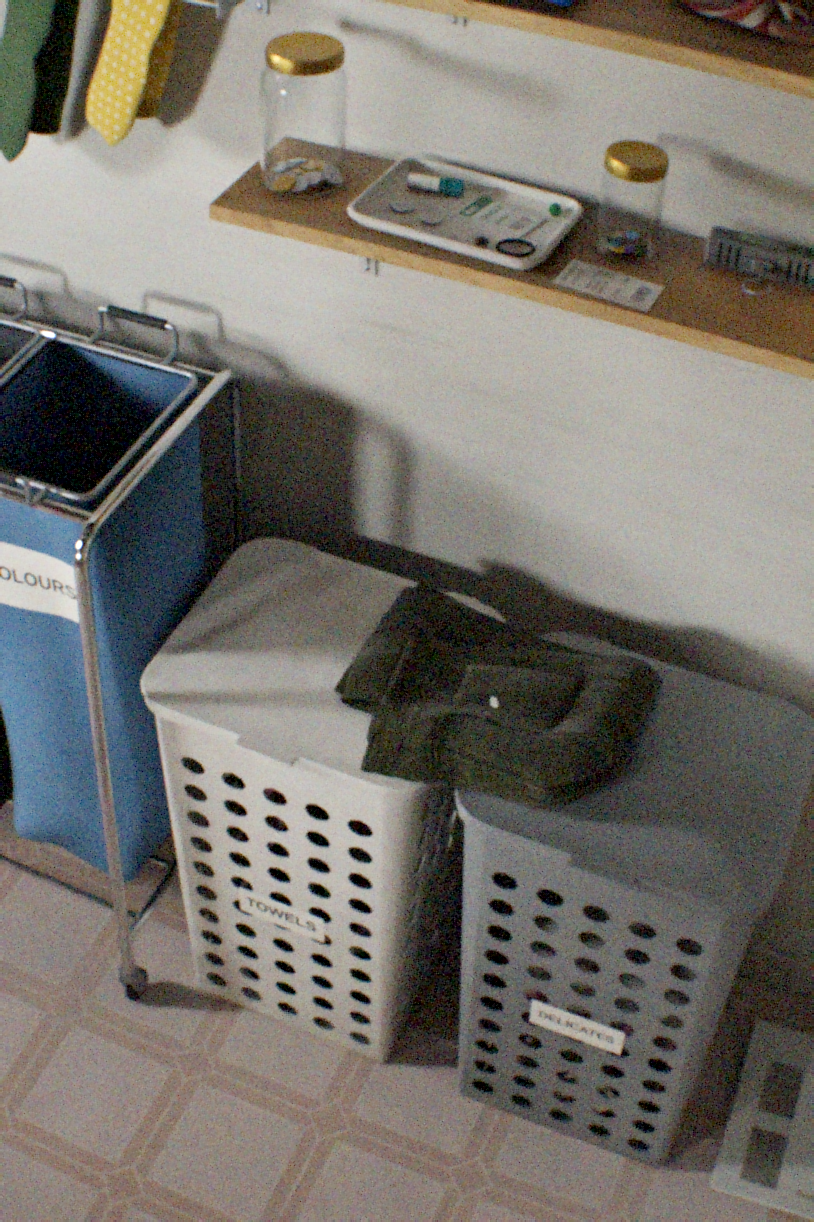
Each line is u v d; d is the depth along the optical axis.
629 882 1.837
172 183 2.078
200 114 1.999
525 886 1.953
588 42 1.532
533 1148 2.258
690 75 1.715
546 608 2.240
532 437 2.084
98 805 2.260
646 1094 2.127
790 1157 2.226
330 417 2.200
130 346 2.270
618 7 1.566
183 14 1.922
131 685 2.117
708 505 2.034
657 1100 2.125
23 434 2.165
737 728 2.024
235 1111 2.281
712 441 1.977
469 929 2.057
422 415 2.135
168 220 2.116
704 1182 2.222
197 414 2.059
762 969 2.470
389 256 1.771
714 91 1.714
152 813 2.251
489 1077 2.255
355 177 1.889
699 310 1.700
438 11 1.575
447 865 2.314
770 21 1.519
